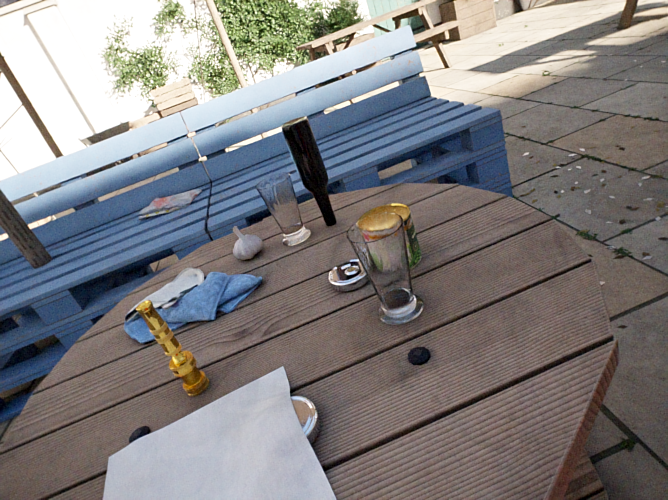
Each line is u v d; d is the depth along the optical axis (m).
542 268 0.572
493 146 1.690
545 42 4.460
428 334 0.534
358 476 0.402
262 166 2.072
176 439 0.516
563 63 3.537
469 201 0.800
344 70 2.102
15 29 5.699
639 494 0.797
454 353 0.494
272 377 0.556
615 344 0.439
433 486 0.372
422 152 2.386
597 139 2.127
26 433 0.623
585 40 3.976
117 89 6.245
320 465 0.418
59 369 0.751
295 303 0.691
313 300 0.682
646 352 1.043
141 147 2.026
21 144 6.237
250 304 0.735
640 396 0.955
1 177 6.344
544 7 6.694
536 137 2.393
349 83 2.116
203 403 0.557
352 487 0.395
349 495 0.390
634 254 1.347
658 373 0.988
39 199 2.000
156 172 2.056
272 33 6.313
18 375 1.606
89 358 0.750
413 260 0.664
